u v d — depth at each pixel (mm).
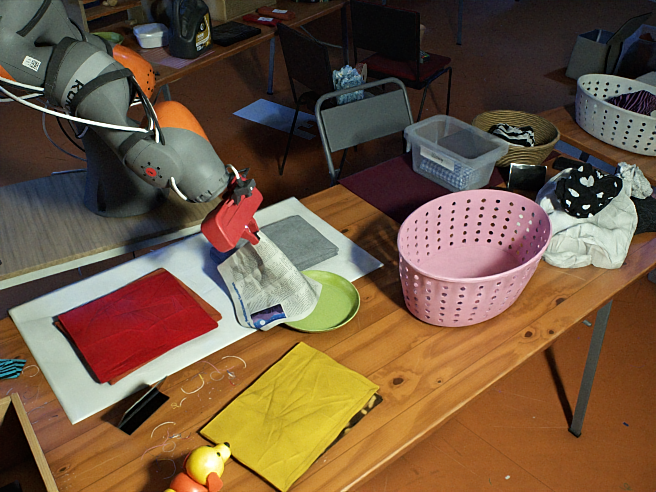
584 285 1534
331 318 1411
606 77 2261
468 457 2014
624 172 1716
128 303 1409
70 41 1180
